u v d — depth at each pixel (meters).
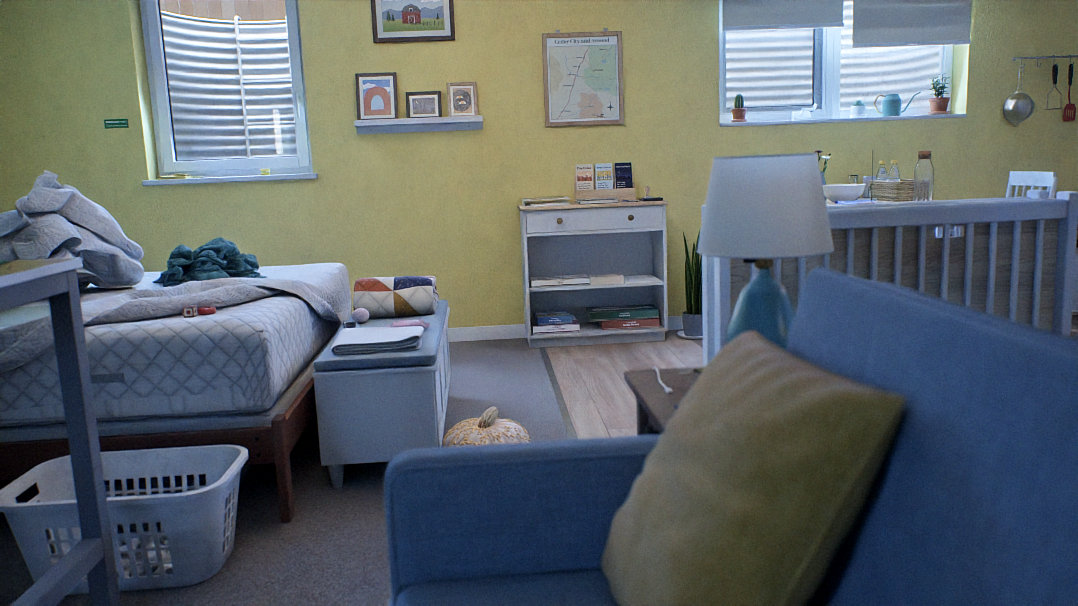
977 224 2.429
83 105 4.747
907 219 2.385
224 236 4.917
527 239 5.010
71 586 1.836
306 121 4.993
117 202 4.845
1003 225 2.435
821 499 0.860
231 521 2.444
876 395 0.856
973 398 0.774
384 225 4.969
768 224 1.608
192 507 2.141
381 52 4.810
